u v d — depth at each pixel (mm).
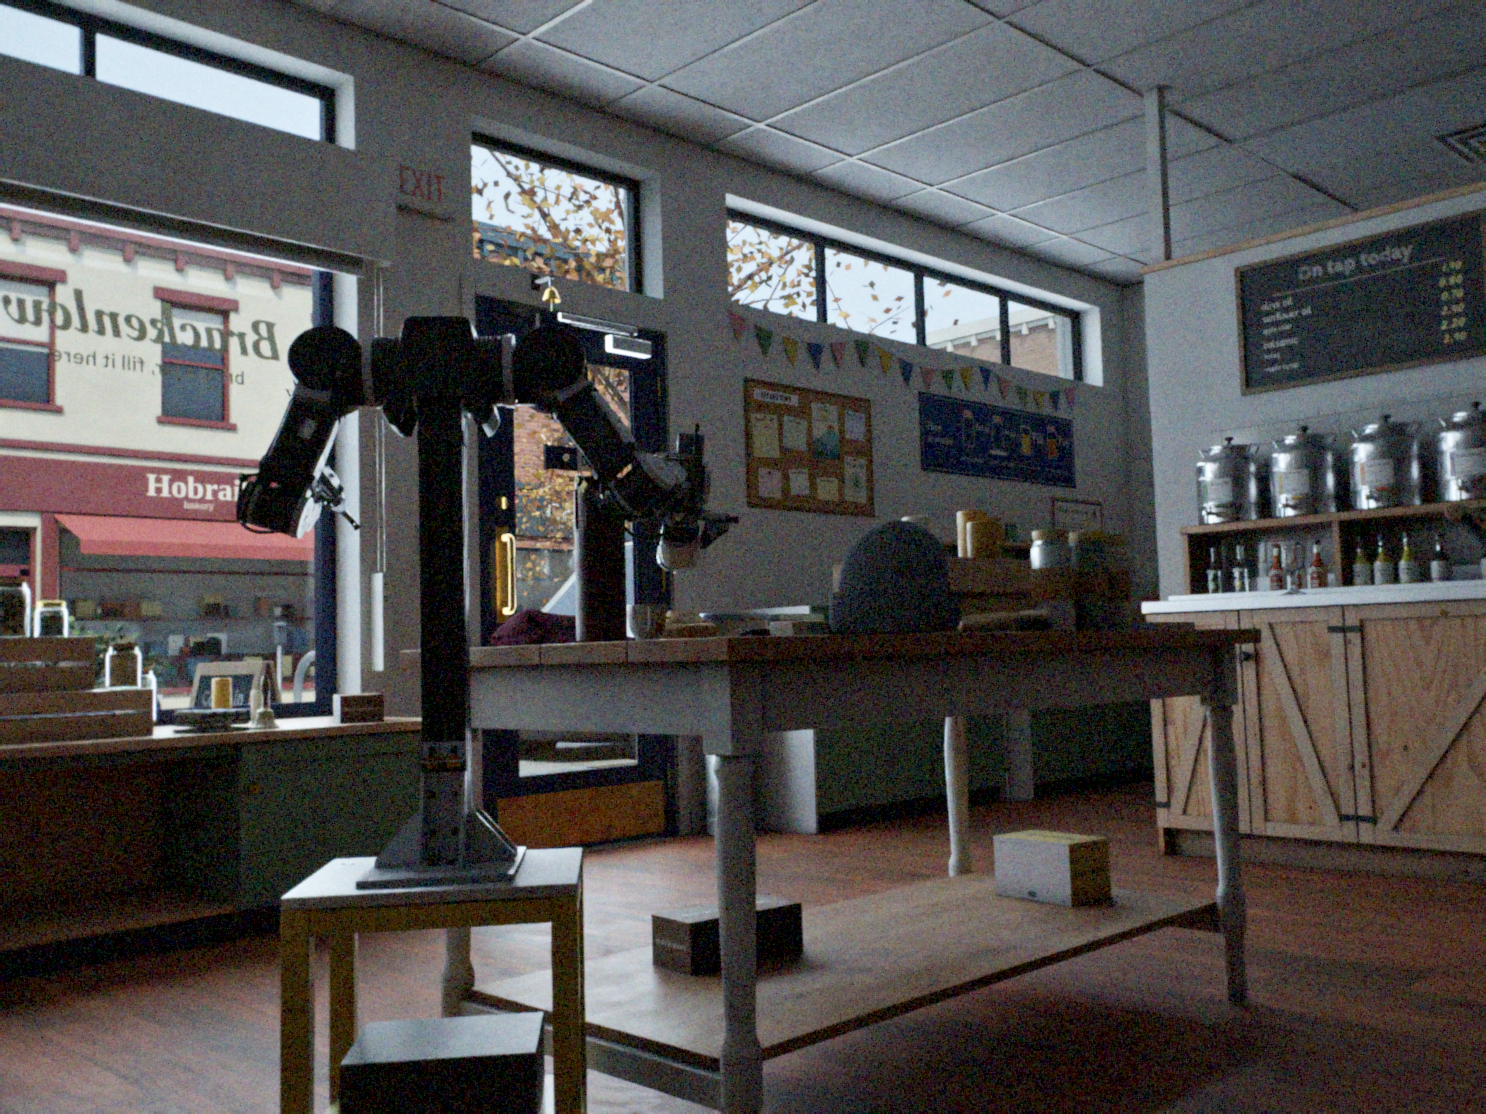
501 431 5136
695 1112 2225
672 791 5611
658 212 5819
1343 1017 2687
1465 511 2351
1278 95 5674
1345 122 5960
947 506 7124
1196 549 5054
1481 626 4036
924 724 6085
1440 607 4109
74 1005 3092
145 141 4149
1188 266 5373
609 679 2031
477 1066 1725
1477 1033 2565
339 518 4785
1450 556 4642
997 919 2734
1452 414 4652
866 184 6574
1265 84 5557
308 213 4512
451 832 1814
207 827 3909
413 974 3270
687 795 5652
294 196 4481
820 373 6475
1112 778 7120
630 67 5203
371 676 4677
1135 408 8517
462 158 5102
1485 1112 2146
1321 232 5003
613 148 5642
